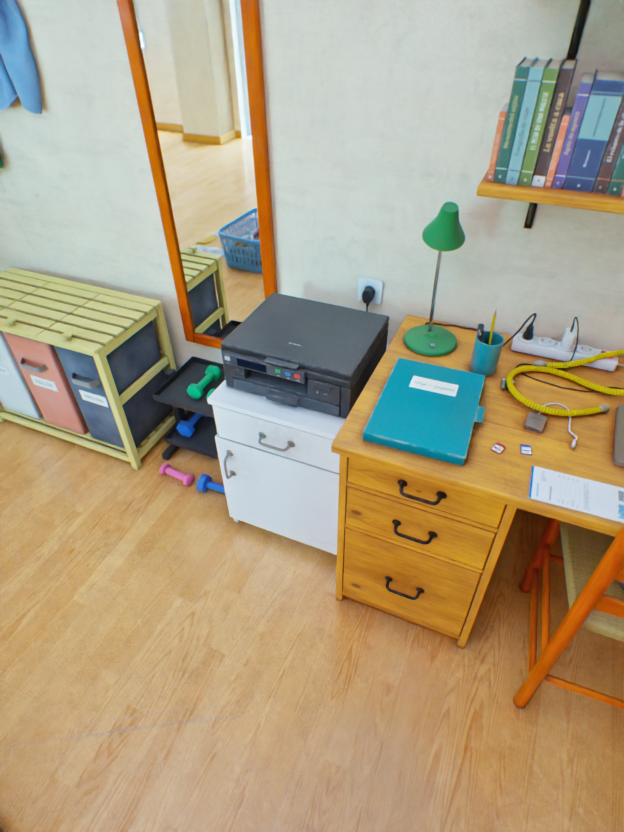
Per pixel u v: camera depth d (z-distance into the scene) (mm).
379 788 1350
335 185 1554
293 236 1714
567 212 1354
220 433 1659
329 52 1347
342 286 1756
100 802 1332
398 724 1463
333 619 1698
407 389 1356
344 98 1399
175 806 1324
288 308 1664
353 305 1784
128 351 1997
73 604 1744
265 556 1880
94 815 1311
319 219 1641
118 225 1983
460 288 1595
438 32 1231
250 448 1644
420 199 1481
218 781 1364
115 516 2020
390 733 1446
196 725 1465
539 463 1191
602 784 1354
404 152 1422
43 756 1410
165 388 2082
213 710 1494
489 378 1435
